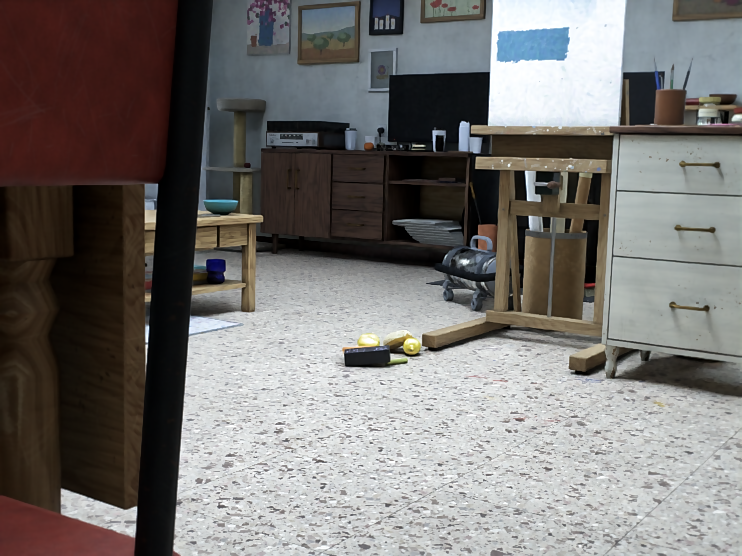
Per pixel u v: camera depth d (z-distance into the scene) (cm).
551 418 253.3
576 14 328.3
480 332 362.6
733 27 503.5
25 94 40.3
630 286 293.8
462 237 578.8
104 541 55.7
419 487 197.7
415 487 197.6
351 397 269.7
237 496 189.7
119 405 84.4
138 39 45.1
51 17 40.6
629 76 537.1
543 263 381.1
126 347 83.5
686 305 284.6
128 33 44.5
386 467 209.8
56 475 84.1
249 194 655.5
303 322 387.7
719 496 197.1
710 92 513.3
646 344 293.2
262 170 642.1
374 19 628.7
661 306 288.9
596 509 187.8
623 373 309.7
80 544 55.2
